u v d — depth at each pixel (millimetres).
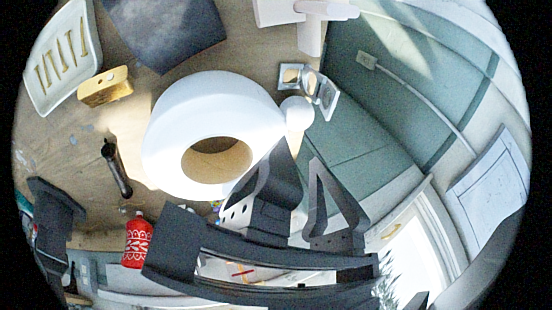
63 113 64
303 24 93
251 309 249
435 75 340
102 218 217
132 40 59
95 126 105
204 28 82
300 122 171
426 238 343
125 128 131
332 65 926
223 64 134
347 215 95
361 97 788
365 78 715
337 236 93
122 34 52
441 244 286
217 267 279
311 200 129
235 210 70
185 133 115
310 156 530
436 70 327
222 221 78
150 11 52
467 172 243
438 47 272
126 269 212
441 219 327
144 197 227
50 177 77
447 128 351
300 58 156
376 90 673
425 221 385
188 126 112
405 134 572
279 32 127
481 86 151
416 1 211
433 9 171
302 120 170
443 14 147
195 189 174
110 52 70
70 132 83
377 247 353
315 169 141
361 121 685
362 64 663
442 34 204
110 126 118
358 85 780
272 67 155
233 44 122
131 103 117
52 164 75
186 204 292
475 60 125
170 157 126
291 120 172
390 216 336
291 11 79
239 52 131
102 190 168
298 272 260
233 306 250
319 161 141
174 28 69
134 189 203
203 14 71
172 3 55
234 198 91
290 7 77
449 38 186
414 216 413
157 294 198
